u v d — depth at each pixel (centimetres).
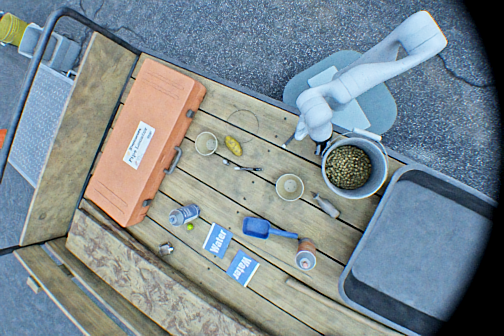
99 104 126.5
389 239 87.0
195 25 192.3
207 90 118.4
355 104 121.3
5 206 276.2
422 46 53.7
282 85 165.5
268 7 171.4
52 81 130.5
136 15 215.0
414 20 53.0
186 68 123.4
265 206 105.6
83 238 128.1
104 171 121.9
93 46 108.7
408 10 137.7
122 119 119.4
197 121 119.4
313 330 95.3
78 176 135.8
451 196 77.5
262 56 171.5
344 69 90.7
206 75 119.1
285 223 102.2
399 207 86.4
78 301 107.8
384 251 87.4
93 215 131.0
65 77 126.6
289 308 99.3
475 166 121.0
